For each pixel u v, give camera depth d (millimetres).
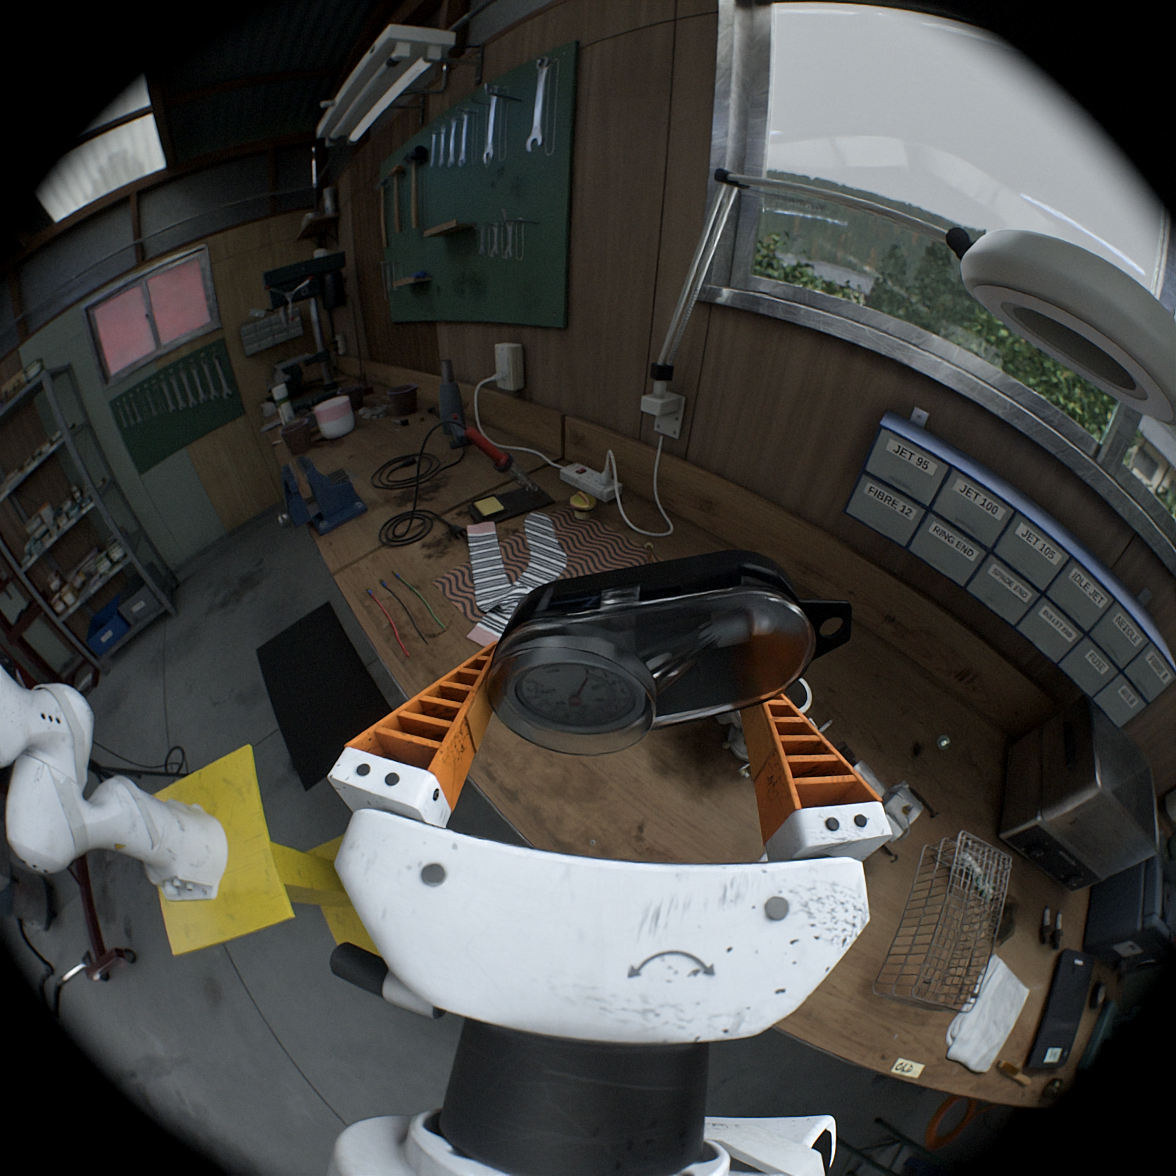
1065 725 253
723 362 566
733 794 408
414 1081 411
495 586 630
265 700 1291
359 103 286
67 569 876
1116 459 164
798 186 206
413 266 935
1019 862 253
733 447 649
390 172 652
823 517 591
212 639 1467
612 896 63
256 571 1858
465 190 618
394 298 1119
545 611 124
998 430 300
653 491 821
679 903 62
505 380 916
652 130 333
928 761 413
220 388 1439
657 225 470
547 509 799
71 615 958
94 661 1016
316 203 1135
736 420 615
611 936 55
